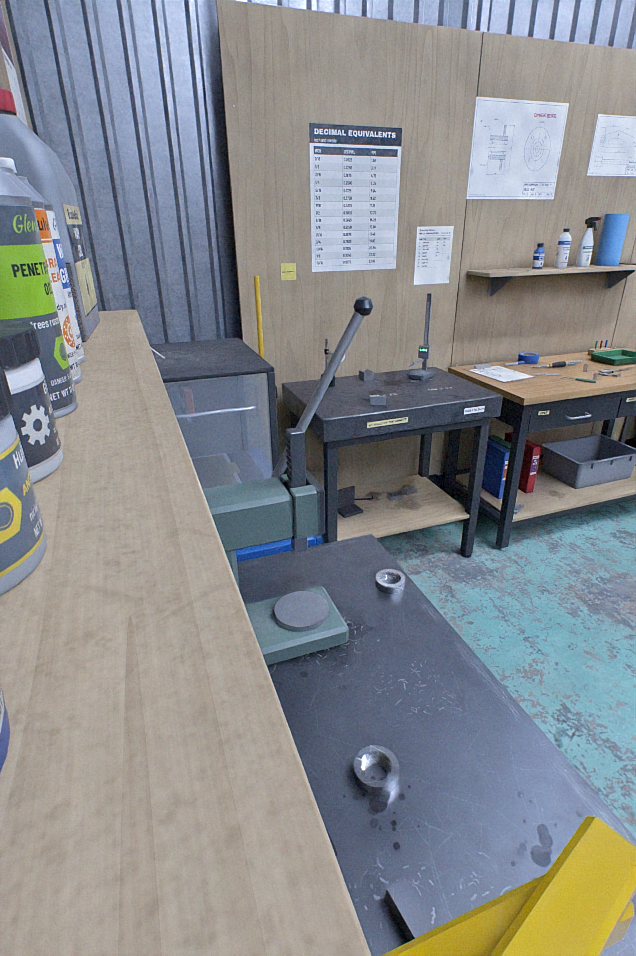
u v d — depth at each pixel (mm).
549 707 1991
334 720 889
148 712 164
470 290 2936
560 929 308
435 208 2677
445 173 2624
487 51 2465
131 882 122
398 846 709
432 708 909
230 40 2106
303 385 2665
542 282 3083
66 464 335
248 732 157
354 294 2708
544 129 2714
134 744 154
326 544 1377
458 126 2555
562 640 2308
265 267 2499
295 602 1079
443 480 3447
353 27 2237
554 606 2512
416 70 2390
